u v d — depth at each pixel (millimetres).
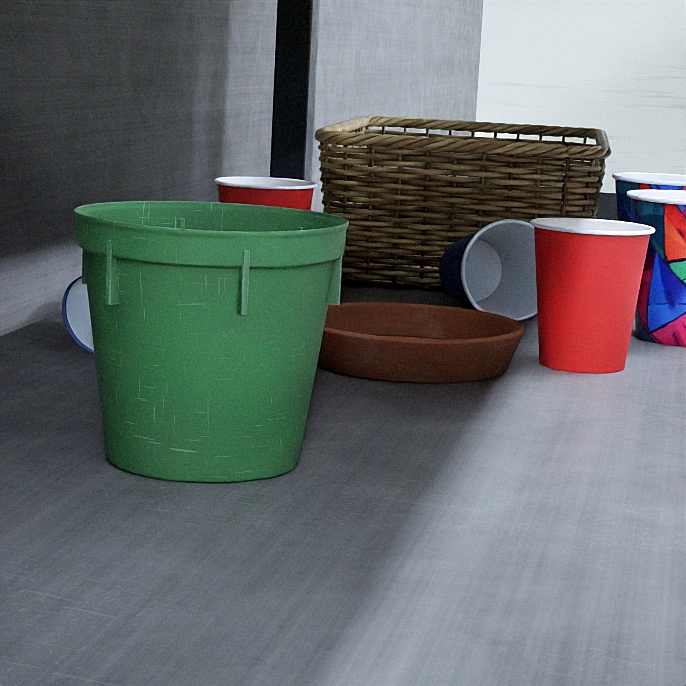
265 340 796
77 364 1076
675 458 908
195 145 1853
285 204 1321
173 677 565
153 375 797
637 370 1155
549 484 840
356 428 939
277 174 1943
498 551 725
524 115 4120
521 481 843
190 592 651
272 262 783
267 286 788
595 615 649
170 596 646
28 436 883
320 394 1024
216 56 1904
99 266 802
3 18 1322
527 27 4087
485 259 1419
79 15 1480
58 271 1482
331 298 827
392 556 710
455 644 610
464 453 895
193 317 784
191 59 1813
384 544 726
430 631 622
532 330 1296
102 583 657
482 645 610
